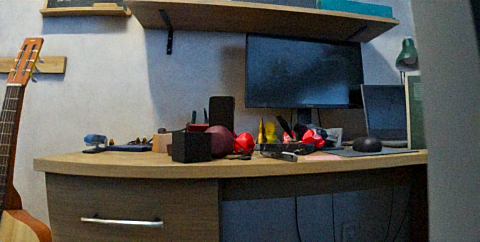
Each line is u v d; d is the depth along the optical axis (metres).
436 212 0.204
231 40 1.217
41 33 0.967
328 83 1.140
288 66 1.101
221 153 0.605
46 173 0.440
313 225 1.210
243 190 1.082
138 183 0.498
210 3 0.924
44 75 0.957
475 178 0.163
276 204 1.178
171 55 1.136
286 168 0.548
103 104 1.029
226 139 0.608
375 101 1.102
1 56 0.887
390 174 1.274
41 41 0.655
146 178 0.505
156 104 1.093
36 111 0.928
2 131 0.503
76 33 1.022
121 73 1.066
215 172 0.509
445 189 0.195
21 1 0.939
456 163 0.184
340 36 1.304
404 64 1.166
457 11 0.184
